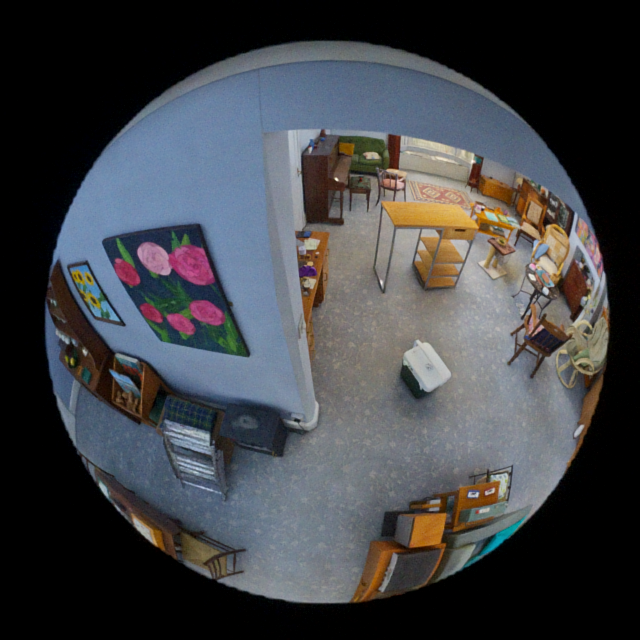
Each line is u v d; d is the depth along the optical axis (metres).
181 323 1.183
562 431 1.921
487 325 2.962
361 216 4.386
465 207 4.832
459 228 2.575
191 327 1.195
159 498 1.720
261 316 1.082
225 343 1.257
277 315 1.061
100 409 2.224
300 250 2.554
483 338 2.848
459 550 0.923
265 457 2.132
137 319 1.294
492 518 1.160
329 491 1.947
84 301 1.257
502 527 0.996
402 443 2.192
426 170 5.933
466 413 2.316
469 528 1.261
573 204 0.395
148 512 1.187
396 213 2.640
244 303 1.032
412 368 2.289
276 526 1.724
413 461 2.078
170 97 0.341
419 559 0.923
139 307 1.140
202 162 0.573
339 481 2.003
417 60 0.248
